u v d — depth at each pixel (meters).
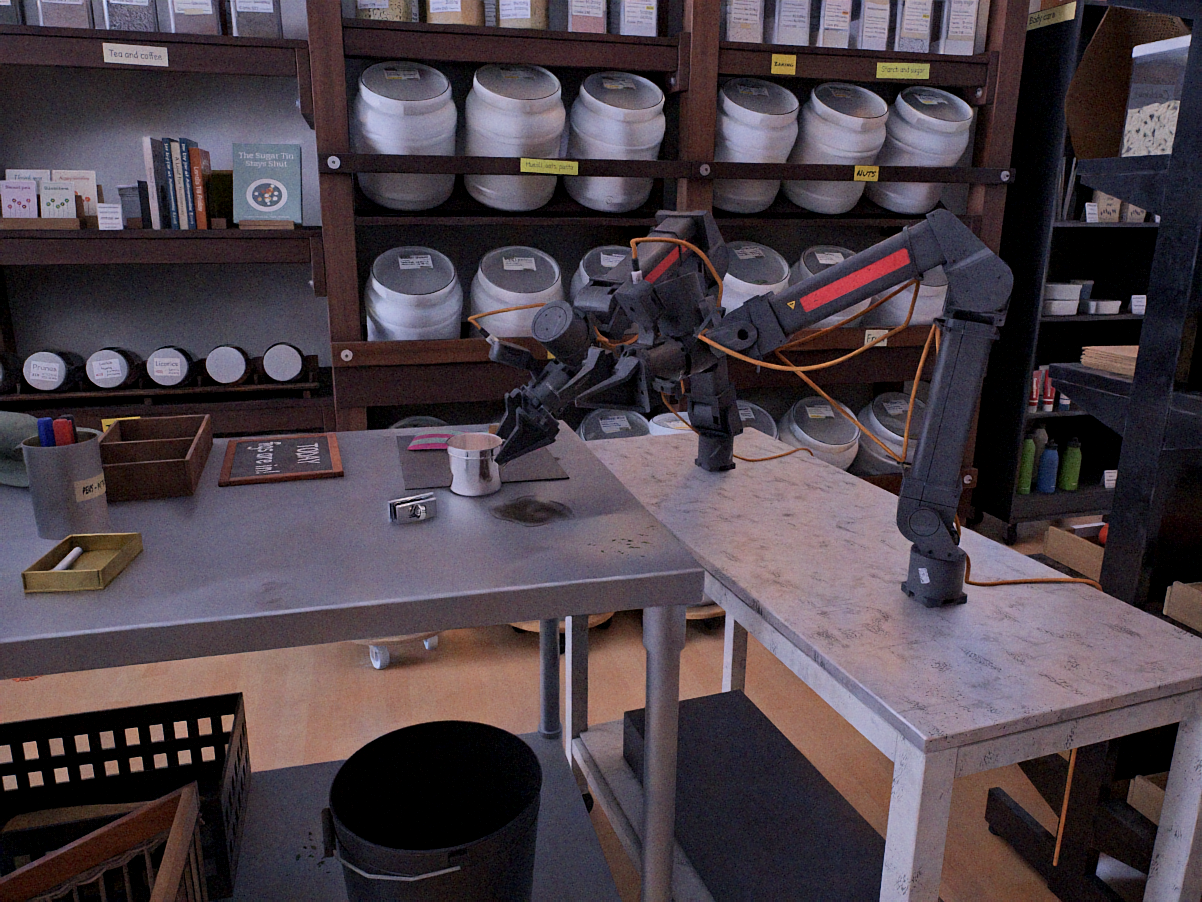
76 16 2.248
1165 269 1.375
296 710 2.284
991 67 2.887
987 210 3.011
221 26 2.338
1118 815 1.538
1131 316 3.279
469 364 2.667
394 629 0.866
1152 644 0.921
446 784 1.318
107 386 2.424
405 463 1.302
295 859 1.377
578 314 1.125
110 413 2.465
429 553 0.974
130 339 2.958
